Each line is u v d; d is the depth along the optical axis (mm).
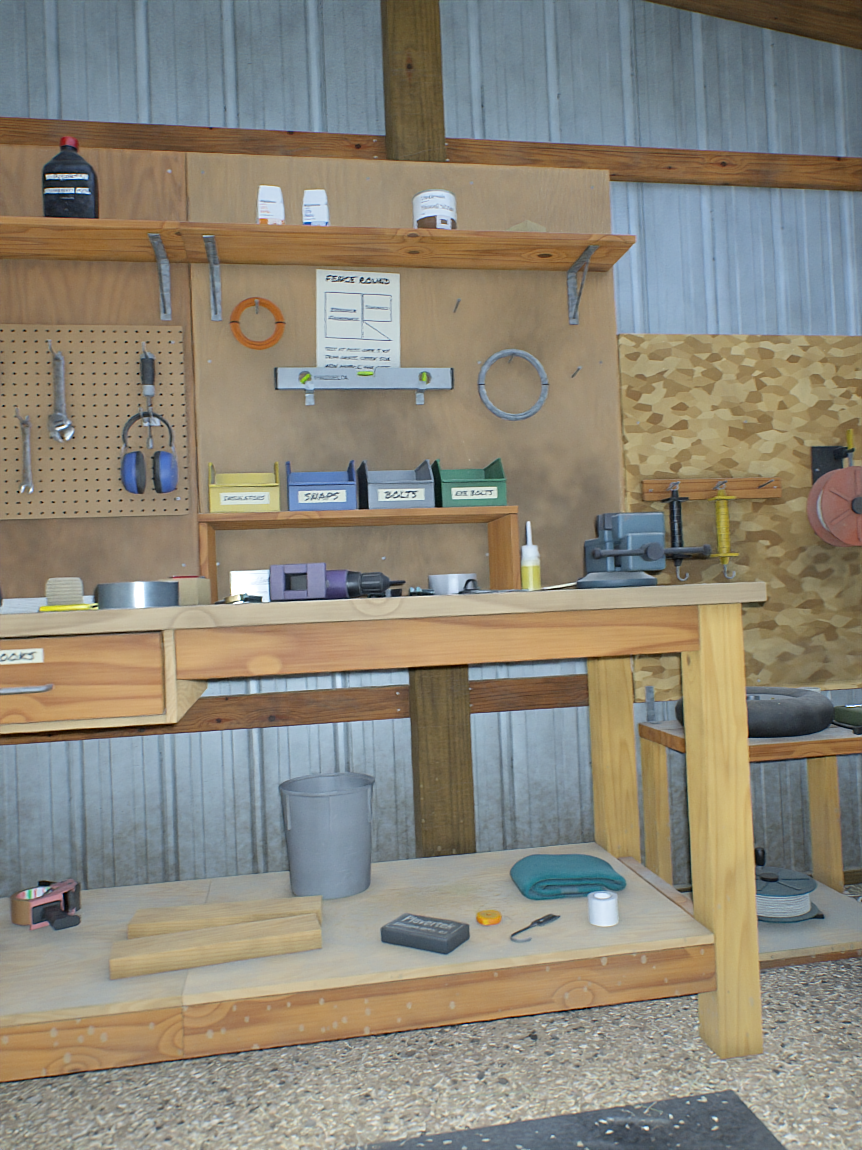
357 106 2454
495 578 2218
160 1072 1715
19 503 2071
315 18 2458
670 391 2524
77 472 2095
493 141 2476
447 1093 1602
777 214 2682
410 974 1573
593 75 2577
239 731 2351
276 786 2363
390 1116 1539
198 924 1762
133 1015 1492
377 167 2261
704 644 1685
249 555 2179
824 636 2584
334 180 2242
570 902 1873
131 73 2354
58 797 2269
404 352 2260
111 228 1957
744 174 2604
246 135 2360
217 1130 1518
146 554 2138
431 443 2265
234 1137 1495
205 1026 1511
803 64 2693
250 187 2205
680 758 2561
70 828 2277
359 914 1856
